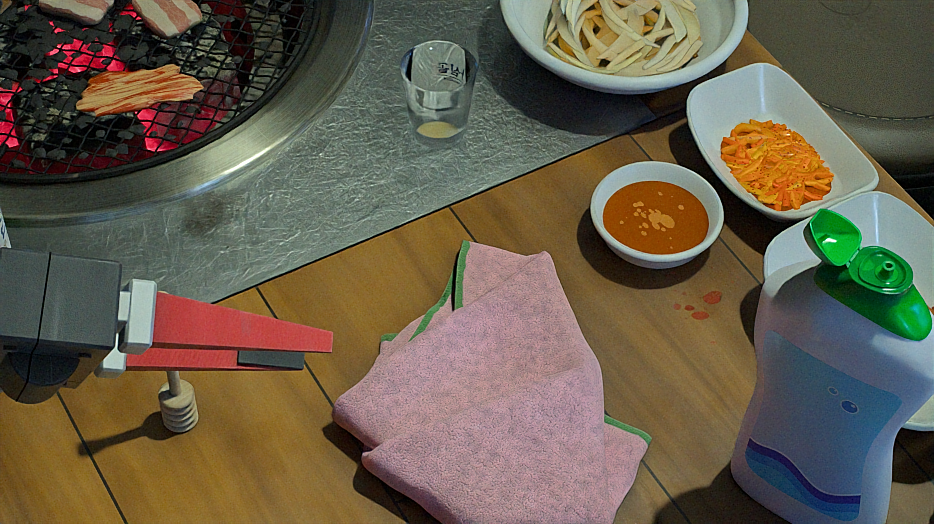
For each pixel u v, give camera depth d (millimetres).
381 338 1060
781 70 1172
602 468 983
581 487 969
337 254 1107
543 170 1156
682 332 1072
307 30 1234
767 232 1125
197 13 1229
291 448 1013
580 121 1186
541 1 1235
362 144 1169
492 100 1198
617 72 1186
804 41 1699
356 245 1113
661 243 1099
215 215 1127
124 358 827
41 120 1231
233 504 988
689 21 1217
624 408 1035
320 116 1185
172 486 995
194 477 999
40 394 783
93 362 775
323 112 1186
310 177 1149
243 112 1179
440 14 1252
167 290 1087
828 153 1152
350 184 1146
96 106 1175
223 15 1242
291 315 1075
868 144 1622
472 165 1158
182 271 1097
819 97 1650
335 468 1005
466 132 1178
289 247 1111
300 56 1215
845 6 1734
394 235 1118
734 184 1124
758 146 1157
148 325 763
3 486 993
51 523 978
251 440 1016
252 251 1108
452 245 1114
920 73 1673
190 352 839
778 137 1163
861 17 1724
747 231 1125
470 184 1148
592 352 1030
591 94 1203
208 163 1146
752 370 1054
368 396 1000
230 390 1038
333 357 1055
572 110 1193
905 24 1718
